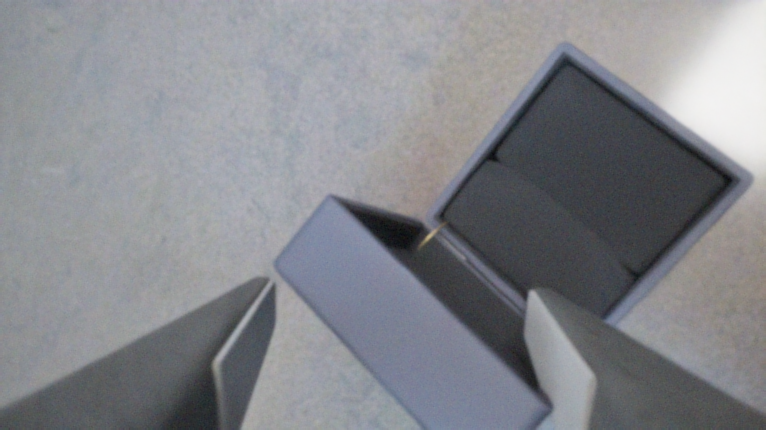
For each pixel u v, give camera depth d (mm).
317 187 230
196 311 112
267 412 242
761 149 168
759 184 168
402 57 214
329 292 126
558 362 110
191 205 257
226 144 248
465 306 178
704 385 89
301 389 235
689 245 157
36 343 303
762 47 167
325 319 126
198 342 98
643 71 180
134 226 272
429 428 116
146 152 268
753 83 168
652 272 161
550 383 115
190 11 255
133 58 270
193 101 255
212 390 93
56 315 296
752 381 170
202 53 253
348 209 134
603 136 165
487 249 180
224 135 249
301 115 232
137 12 268
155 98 264
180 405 82
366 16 219
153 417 76
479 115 202
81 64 284
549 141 172
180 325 105
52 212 295
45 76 295
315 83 229
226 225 249
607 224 168
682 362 177
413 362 118
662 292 179
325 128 228
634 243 164
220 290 251
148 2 265
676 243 159
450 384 115
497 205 178
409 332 119
